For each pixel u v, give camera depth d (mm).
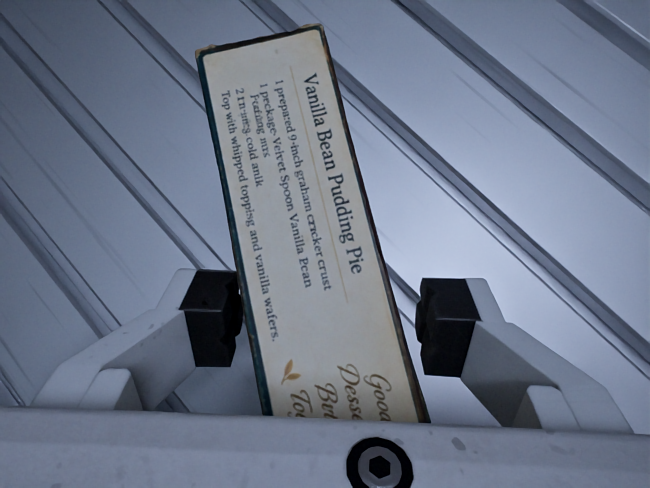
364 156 193
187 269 105
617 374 168
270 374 92
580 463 55
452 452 56
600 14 199
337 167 100
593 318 184
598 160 192
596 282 175
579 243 179
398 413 90
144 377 88
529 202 184
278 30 223
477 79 196
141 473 54
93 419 61
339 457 55
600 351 170
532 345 83
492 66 200
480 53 200
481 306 94
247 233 98
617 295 174
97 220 198
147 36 228
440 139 192
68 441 57
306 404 91
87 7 220
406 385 91
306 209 99
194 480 53
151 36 228
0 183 219
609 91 190
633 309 172
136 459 55
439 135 192
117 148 217
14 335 190
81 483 53
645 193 185
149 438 58
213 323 94
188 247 204
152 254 193
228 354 99
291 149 101
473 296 96
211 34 212
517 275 178
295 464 55
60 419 61
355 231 97
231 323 104
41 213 201
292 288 96
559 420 69
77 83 212
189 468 54
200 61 107
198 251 204
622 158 184
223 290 98
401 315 179
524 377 81
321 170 100
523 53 197
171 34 214
